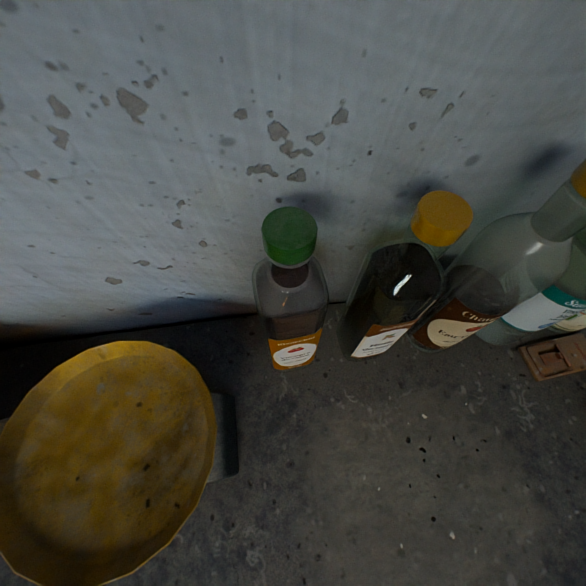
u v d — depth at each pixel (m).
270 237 0.176
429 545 0.320
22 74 0.147
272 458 0.355
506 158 0.246
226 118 0.182
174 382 0.281
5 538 0.218
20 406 0.254
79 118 0.169
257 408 0.380
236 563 0.312
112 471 0.250
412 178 0.250
